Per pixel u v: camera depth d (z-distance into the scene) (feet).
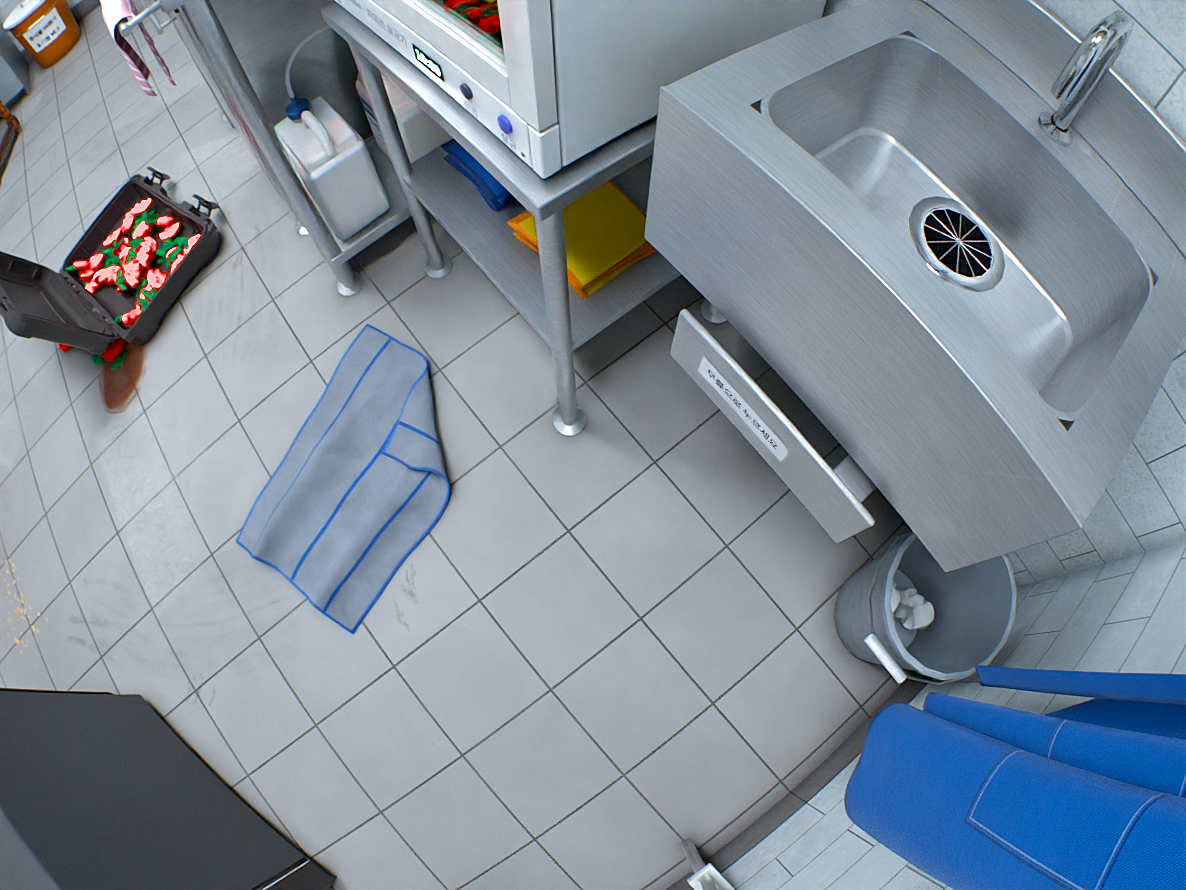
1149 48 1.047
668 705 3.672
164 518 3.975
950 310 1.273
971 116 1.602
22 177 5.087
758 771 3.548
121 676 3.648
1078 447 1.186
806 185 1.358
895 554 2.938
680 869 3.378
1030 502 1.246
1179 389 1.685
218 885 2.378
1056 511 1.177
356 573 3.826
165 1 1.752
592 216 3.196
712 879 2.709
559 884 3.356
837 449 4.096
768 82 1.456
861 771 2.100
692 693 3.690
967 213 1.853
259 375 4.263
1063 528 1.181
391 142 3.152
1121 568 2.360
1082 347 1.609
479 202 3.392
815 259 1.421
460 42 1.649
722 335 4.315
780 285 1.614
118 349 4.283
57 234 4.761
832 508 1.978
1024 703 2.259
